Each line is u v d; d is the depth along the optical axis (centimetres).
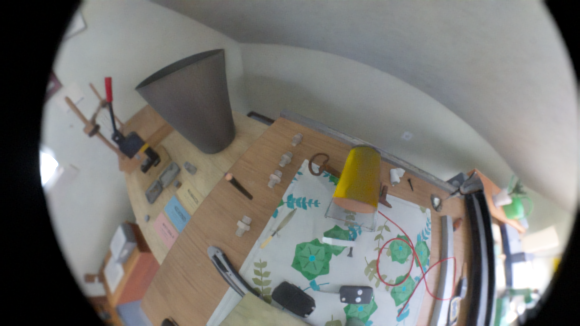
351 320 8.8
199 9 33.4
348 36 48.8
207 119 27.0
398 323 7.2
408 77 59.4
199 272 10.6
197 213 17.1
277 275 13.9
